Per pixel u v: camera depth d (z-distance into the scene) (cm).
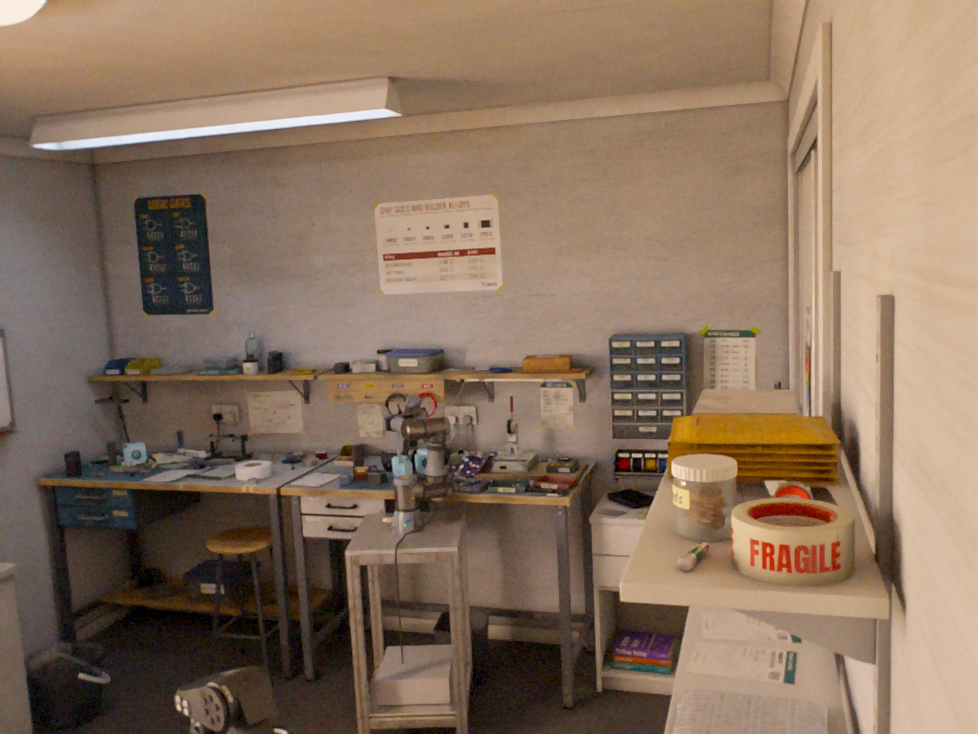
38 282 423.0
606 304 391.0
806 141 229.0
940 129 57.1
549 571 415.6
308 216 427.0
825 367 149.0
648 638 378.0
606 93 367.1
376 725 331.6
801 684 124.2
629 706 358.8
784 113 359.5
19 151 411.3
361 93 310.5
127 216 456.7
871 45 91.9
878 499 80.5
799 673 127.3
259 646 431.7
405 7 222.9
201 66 278.1
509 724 349.8
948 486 55.9
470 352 412.4
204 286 448.9
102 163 456.8
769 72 337.4
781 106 359.5
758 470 109.8
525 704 364.5
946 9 54.8
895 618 79.1
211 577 431.4
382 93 307.9
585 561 401.4
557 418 404.3
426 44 264.0
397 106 316.5
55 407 432.5
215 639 396.1
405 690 338.0
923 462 64.6
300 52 266.0
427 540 330.7
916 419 67.4
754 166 365.6
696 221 375.2
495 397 411.8
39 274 423.7
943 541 57.6
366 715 331.0
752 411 127.7
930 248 61.0
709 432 112.2
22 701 332.9
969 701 50.5
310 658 391.3
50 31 227.9
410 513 339.8
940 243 57.6
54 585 430.6
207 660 419.2
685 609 396.5
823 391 149.6
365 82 311.3
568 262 393.4
